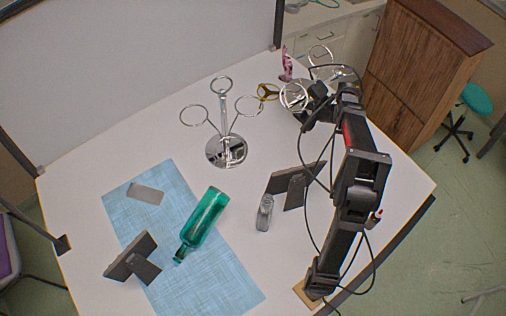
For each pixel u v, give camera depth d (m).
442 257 1.660
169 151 1.034
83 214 0.880
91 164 0.994
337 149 1.053
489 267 1.578
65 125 0.938
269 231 0.876
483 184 1.989
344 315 1.490
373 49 1.897
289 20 1.554
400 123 1.960
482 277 1.542
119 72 0.959
